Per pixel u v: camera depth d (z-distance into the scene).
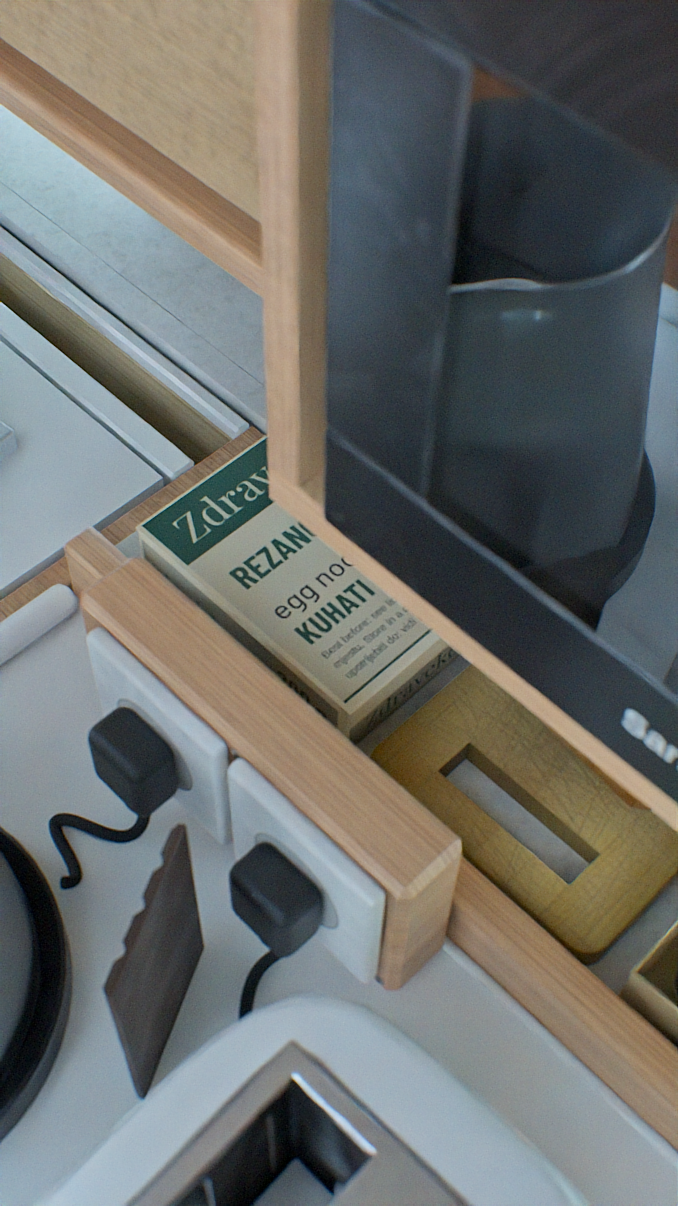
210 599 0.699
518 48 0.300
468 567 0.438
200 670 0.602
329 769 0.576
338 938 0.600
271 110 0.397
